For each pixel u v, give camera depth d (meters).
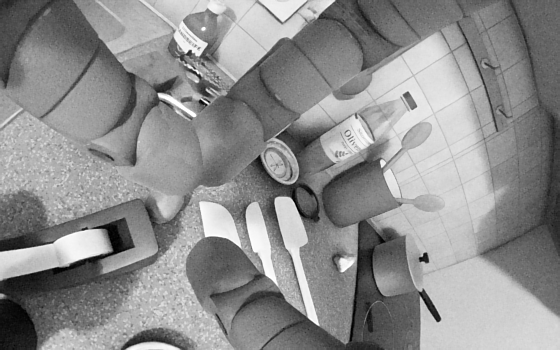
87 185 0.187
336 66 0.056
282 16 0.337
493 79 0.273
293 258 0.346
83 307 0.134
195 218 0.270
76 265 0.140
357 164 0.527
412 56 0.325
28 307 0.090
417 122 0.409
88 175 0.191
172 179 0.059
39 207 0.137
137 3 0.335
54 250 0.111
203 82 0.234
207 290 0.063
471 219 0.532
